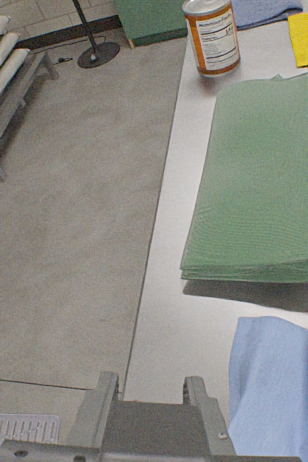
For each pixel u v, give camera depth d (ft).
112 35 9.491
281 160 1.486
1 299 5.391
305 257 1.160
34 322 4.991
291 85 1.747
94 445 0.520
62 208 6.139
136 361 1.273
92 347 4.534
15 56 8.076
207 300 1.329
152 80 7.627
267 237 1.274
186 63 2.279
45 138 7.514
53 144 7.301
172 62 7.828
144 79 7.739
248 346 1.155
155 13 7.866
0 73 7.701
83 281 5.154
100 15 9.481
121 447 0.341
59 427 4.068
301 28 2.139
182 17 7.853
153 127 6.691
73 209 6.048
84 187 6.282
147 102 7.207
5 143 7.873
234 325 1.248
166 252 1.500
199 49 2.005
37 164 7.068
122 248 5.292
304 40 2.057
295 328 1.160
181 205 1.620
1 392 4.520
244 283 1.326
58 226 5.922
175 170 1.755
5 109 7.363
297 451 0.967
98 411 0.611
